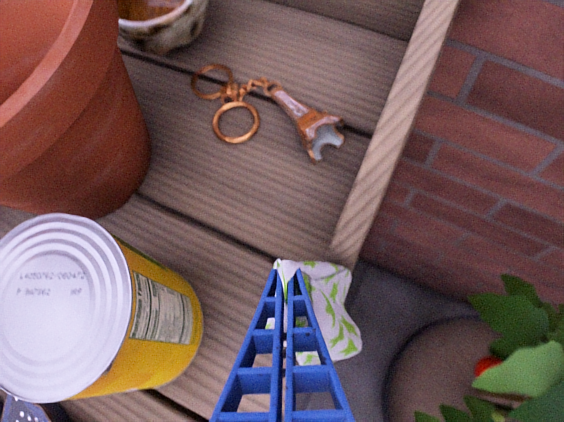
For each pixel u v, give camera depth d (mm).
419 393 749
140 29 266
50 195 209
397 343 1027
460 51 340
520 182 465
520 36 295
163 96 306
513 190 486
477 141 438
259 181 273
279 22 319
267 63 306
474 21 305
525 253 620
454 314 1034
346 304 1075
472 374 747
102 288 154
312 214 262
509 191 493
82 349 147
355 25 310
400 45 299
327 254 225
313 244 255
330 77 295
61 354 147
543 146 391
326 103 288
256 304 246
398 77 203
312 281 152
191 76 310
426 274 963
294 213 263
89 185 225
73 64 153
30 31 236
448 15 193
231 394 110
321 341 119
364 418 975
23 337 150
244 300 248
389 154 207
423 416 570
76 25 151
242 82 302
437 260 841
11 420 217
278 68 303
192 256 261
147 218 273
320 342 118
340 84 292
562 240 530
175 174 282
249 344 122
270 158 278
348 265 223
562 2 251
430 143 486
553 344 284
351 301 1079
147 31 266
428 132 468
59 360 146
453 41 334
